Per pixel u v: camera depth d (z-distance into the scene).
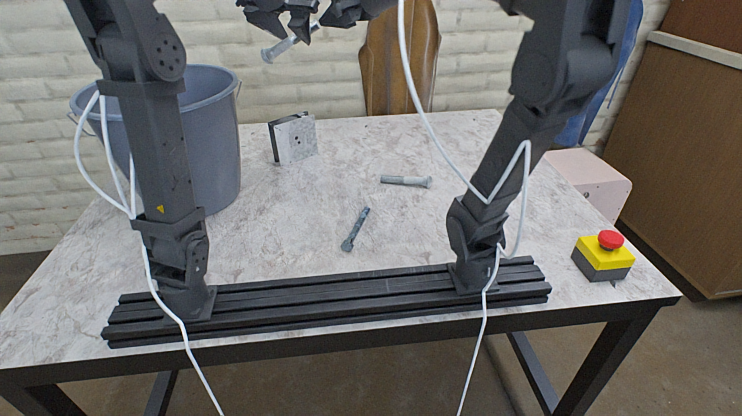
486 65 1.644
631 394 1.276
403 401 1.269
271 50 0.723
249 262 0.732
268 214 0.855
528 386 1.304
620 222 1.928
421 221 0.826
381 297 0.615
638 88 1.695
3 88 1.433
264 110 1.631
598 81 0.367
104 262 0.738
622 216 1.859
